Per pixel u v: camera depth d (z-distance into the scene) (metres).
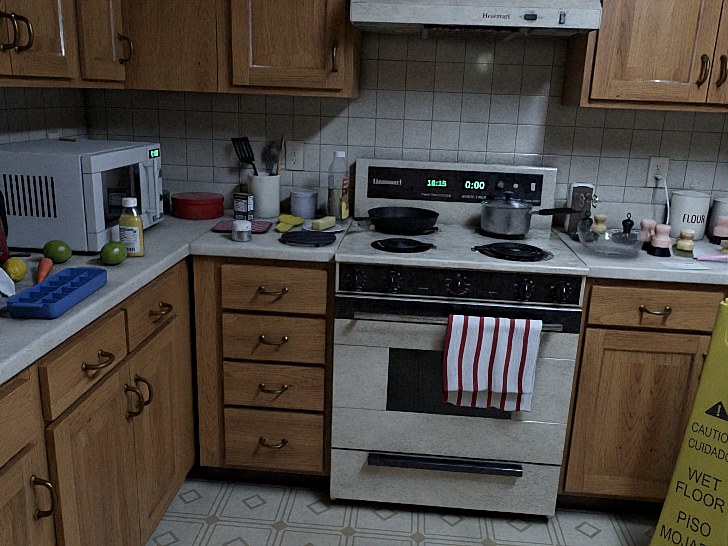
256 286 2.050
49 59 1.744
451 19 1.968
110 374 1.560
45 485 1.235
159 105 2.545
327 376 2.135
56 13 1.776
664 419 2.058
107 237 1.864
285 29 2.130
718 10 2.010
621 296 1.963
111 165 1.863
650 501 2.160
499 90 2.427
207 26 2.166
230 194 2.603
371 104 2.479
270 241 2.090
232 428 2.192
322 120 2.509
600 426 2.086
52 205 1.790
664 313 1.921
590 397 2.057
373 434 2.113
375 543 2.064
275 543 2.046
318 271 2.020
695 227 2.344
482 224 2.315
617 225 2.510
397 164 2.458
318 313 2.057
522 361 1.932
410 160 2.486
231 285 2.056
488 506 2.155
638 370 2.022
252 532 2.093
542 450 2.079
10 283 1.456
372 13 1.982
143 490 1.784
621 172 2.470
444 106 2.459
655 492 2.127
